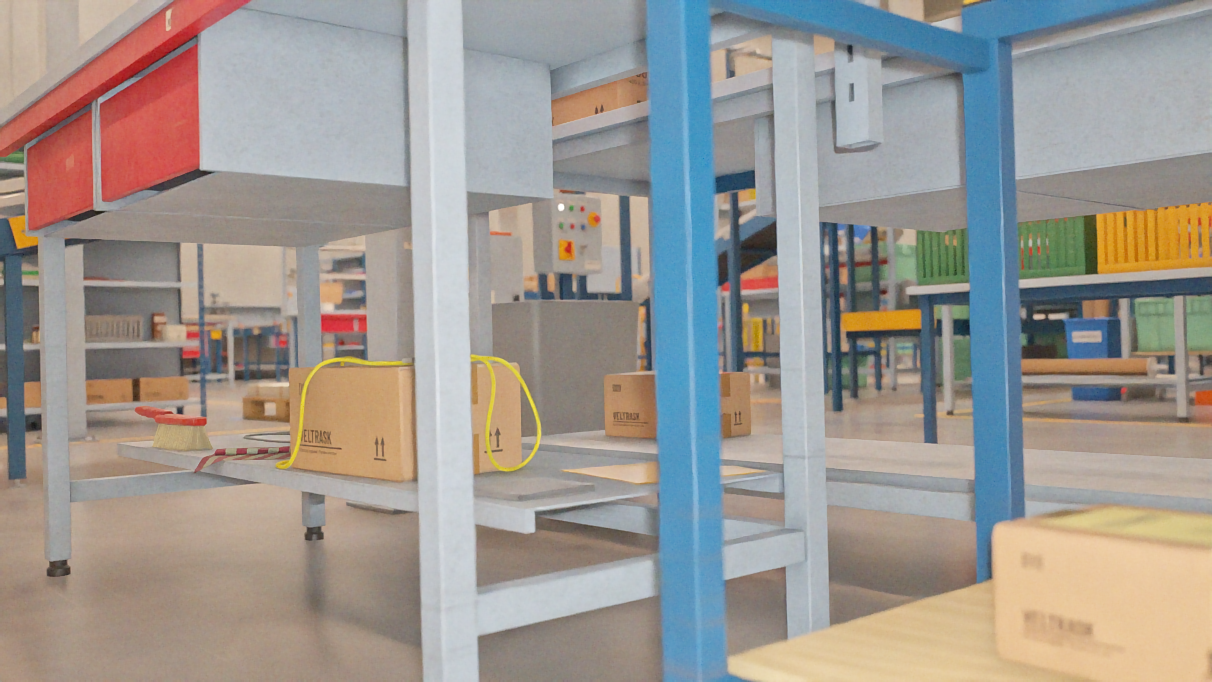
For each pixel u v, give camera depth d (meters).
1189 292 3.508
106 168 1.699
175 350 7.472
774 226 8.638
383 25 1.525
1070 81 1.598
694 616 0.810
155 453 2.036
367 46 1.544
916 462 1.956
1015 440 1.102
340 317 12.498
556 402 3.067
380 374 1.457
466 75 1.651
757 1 0.877
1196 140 1.466
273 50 1.454
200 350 7.137
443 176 1.057
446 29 1.063
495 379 1.531
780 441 2.442
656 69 0.833
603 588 1.181
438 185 1.053
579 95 2.604
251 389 7.373
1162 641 0.709
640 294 9.538
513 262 4.912
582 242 5.172
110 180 1.685
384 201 1.734
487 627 1.084
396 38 1.575
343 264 17.840
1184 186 1.785
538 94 1.738
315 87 1.492
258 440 2.182
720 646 0.821
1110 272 3.342
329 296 12.916
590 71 1.716
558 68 1.777
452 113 1.065
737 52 6.918
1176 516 0.816
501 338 3.134
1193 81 1.468
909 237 21.247
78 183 1.816
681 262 0.815
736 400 2.604
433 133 1.051
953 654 0.824
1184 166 1.570
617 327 3.206
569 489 1.269
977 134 1.115
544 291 5.916
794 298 1.408
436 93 1.054
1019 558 0.794
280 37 1.461
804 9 0.915
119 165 1.651
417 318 1.072
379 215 1.909
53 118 1.847
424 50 1.056
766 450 2.246
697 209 0.816
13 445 3.624
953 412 5.978
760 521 1.478
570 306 3.091
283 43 1.463
